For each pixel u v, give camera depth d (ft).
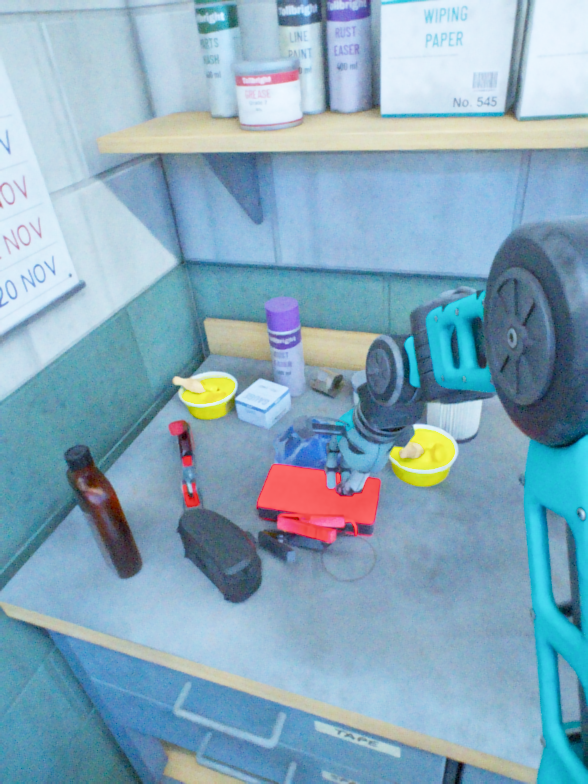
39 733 3.073
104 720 3.406
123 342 3.354
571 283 0.644
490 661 2.108
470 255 3.213
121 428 3.442
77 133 2.795
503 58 2.210
